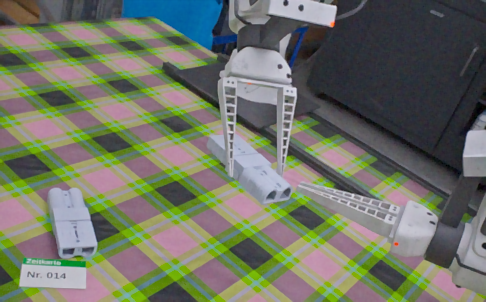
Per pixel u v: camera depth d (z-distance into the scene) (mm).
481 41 2962
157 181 1005
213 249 892
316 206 1097
